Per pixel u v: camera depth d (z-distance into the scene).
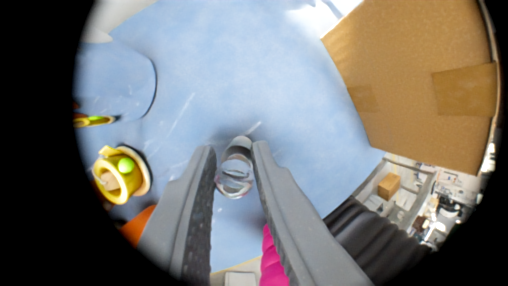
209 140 0.108
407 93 0.090
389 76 0.100
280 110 0.135
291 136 0.137
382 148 0.158
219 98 0.115
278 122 0.133
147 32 0.085
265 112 0.129
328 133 0.154
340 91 0.164
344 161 0.161
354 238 0.236
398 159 1.824
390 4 0.064
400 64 0.084
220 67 0.117
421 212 0.603
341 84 0.166
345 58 0.140
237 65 0.123
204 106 0.109
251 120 0.124
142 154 0.078
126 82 0.051
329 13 0.171
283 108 0.136
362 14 0.089
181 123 0.099
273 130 0.131
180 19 0.101
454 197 1.090
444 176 1.742
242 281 0.589
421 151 0.094
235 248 0.097
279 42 0.139
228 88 0.118
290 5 0.148
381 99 0.122
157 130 0.089
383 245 0.170
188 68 0.105
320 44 0.159
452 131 0.057
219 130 0.113
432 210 0.629
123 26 0.070
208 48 0.113
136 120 0.079
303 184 0.138
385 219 0.253
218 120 0.113
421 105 0.080
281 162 0.131
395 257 0.117
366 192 1.196
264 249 0.076
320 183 0.146
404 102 0.096
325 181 0.149
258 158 0.059
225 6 0.119
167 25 0.095
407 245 0.128
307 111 0.145
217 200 0.103
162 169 0.085
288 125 0.137
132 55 0.058
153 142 0.085
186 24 0.104
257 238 0.110
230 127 0.117
